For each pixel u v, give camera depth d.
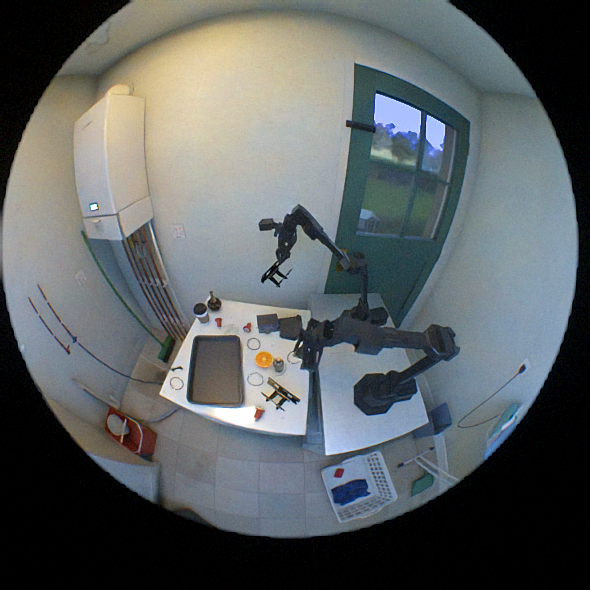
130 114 0.453
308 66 0.520
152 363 1.096
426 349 0.306
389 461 0.461
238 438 0.735
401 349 0.716
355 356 0.714
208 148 0.703
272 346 0.691
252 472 0.485
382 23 0.290
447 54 0.264
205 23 0.316
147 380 0.936
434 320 1.117
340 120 0.652
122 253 0.980
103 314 0.789
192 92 0.550
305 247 0.971
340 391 0.566
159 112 0.572
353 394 0.548
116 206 0.537
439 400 0.710
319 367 0.673
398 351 0.709
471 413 0.327
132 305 1.172
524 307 0.287
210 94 0.569
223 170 0.760
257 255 0.993
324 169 0.769
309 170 0.772
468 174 0.712
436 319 1.095
